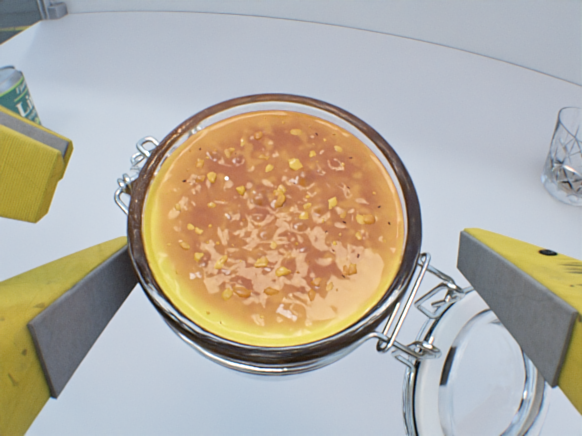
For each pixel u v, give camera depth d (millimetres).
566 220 380
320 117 100
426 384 103
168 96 548
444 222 381
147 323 311
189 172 93
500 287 75
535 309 61
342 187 93
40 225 385
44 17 890
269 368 84
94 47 702
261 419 261
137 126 499
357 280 84
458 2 602
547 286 60
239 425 257
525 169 436
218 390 275
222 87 559
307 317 80
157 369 285
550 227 374
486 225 377
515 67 626
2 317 52
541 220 380
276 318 80
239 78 576
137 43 694
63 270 74
